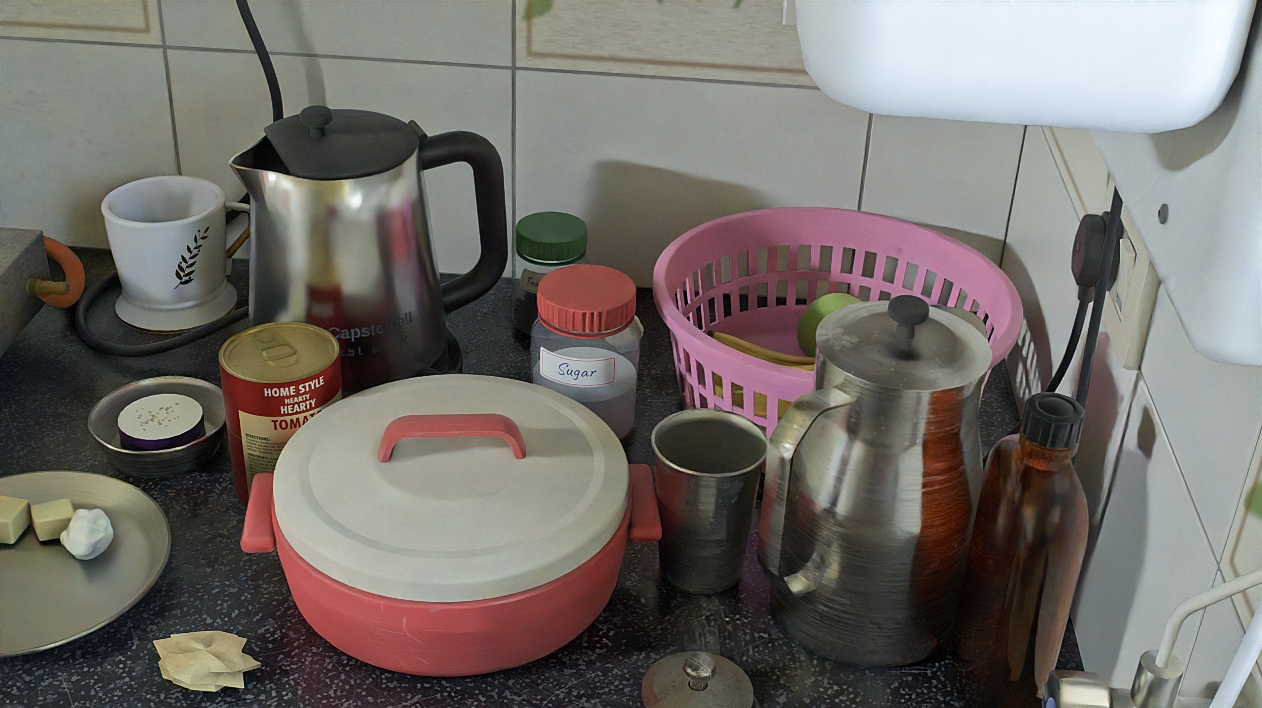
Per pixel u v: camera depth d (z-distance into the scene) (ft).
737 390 3.680
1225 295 1.632
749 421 3.193
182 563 3.247
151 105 4.224
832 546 2.918
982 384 2.826
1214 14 1.496
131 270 4.010
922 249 4.007
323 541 2.876
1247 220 1.584
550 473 3.055
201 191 4.181
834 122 4.085
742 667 3.036
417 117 4.178
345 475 3.026
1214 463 2.374
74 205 4.410
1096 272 2.924
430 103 4.153
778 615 3.135
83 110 4.249
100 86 4.206
